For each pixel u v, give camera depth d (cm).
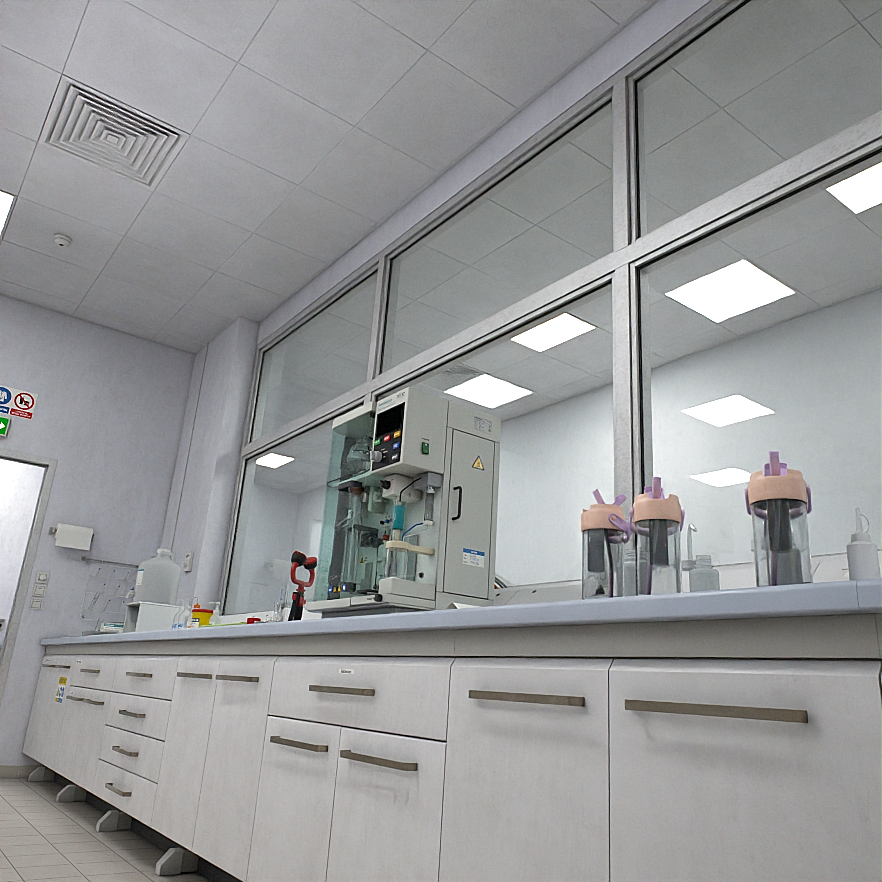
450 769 158.1
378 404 230.6
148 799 294.2
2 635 827.4
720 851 107.9
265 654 243.8
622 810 122.5
